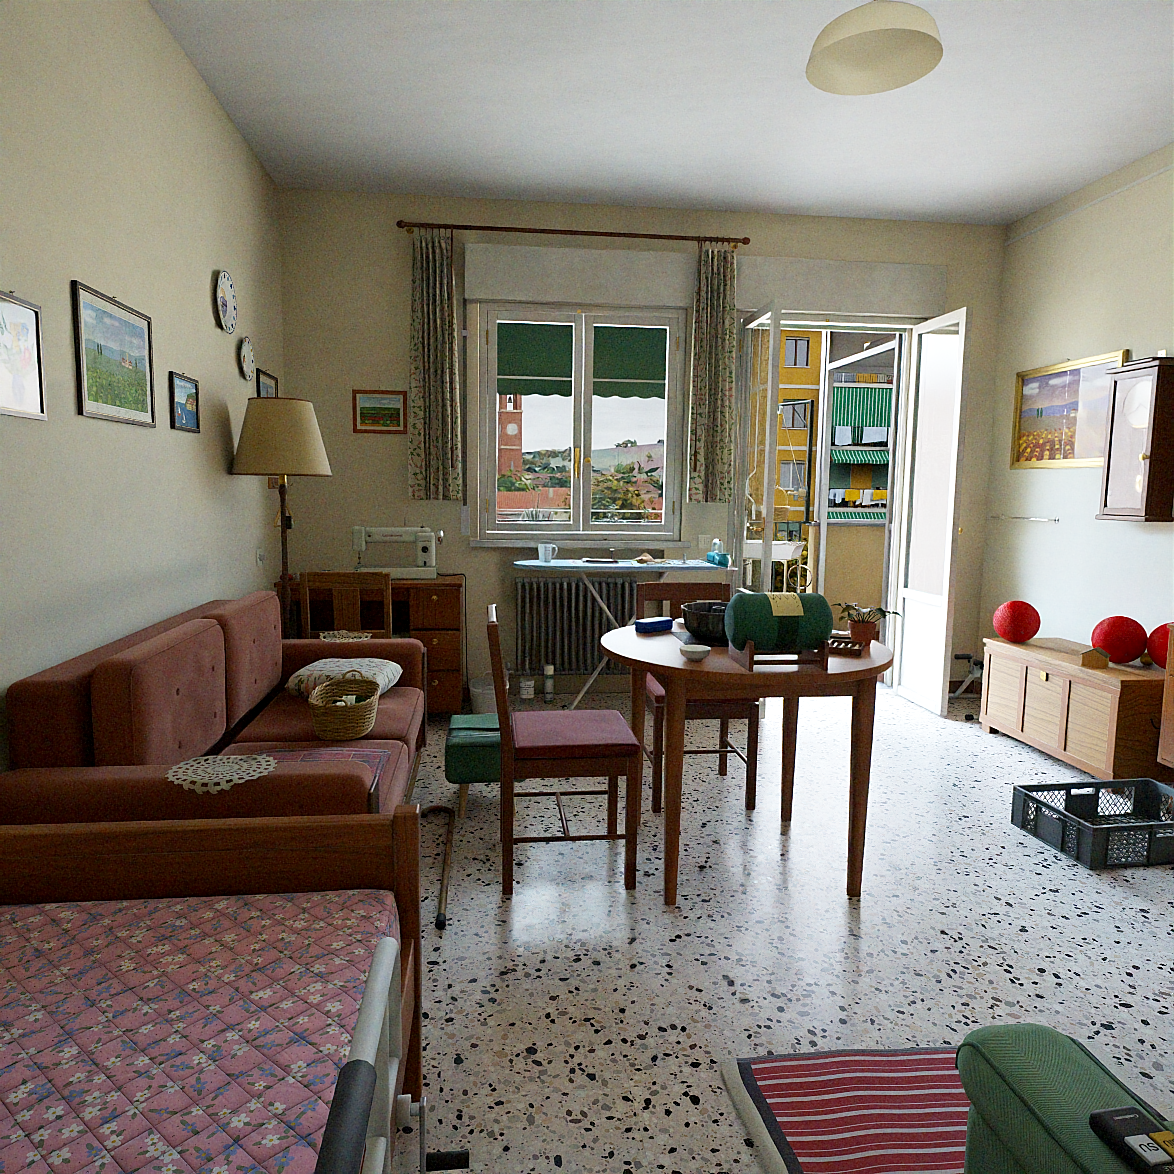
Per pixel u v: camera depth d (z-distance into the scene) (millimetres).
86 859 1562
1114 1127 791
